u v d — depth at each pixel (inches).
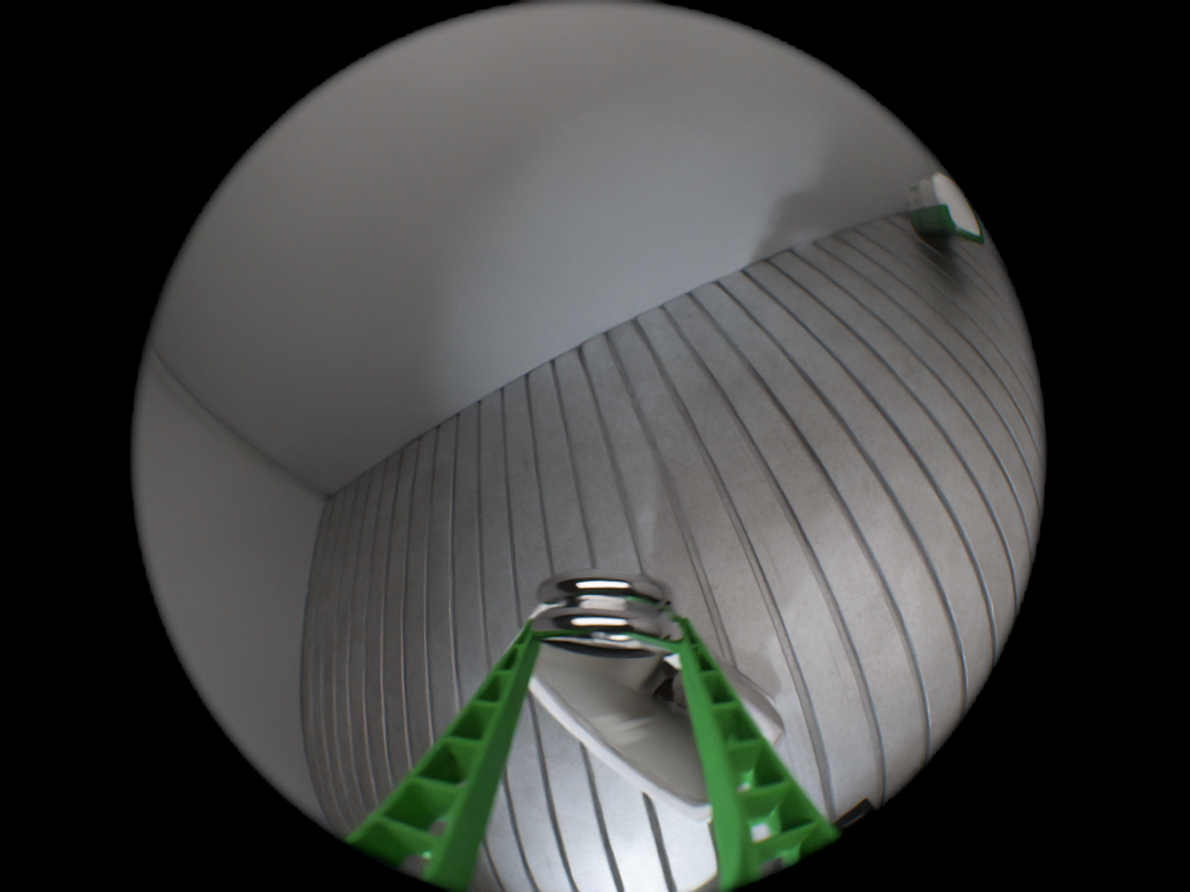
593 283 24.44
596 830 10.43
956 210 9.81
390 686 18.92
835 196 20.19
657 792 5.25
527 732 14.42
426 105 12.97
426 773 2.38
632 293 25.54
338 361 24.26
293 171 12.75
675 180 19.37
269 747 14.65
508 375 29.08
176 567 15.03
